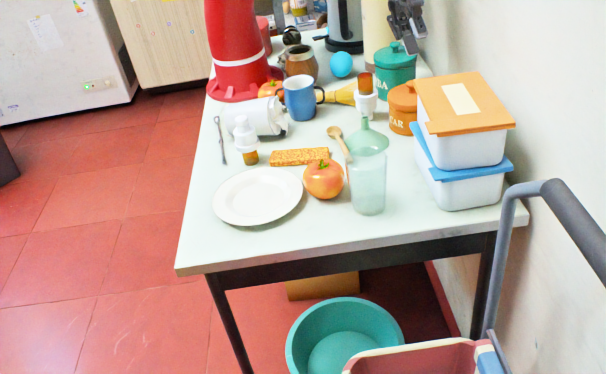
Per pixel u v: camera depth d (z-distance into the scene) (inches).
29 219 88.83
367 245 30.66
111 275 74.16
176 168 95.40
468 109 28.72
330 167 33.03
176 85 122.52
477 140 27.92
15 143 114.45
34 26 105.53
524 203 31.73
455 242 32.90
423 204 32.08
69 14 104.72
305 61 45.23
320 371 56.29
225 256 30.80
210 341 62.10
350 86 42.61
